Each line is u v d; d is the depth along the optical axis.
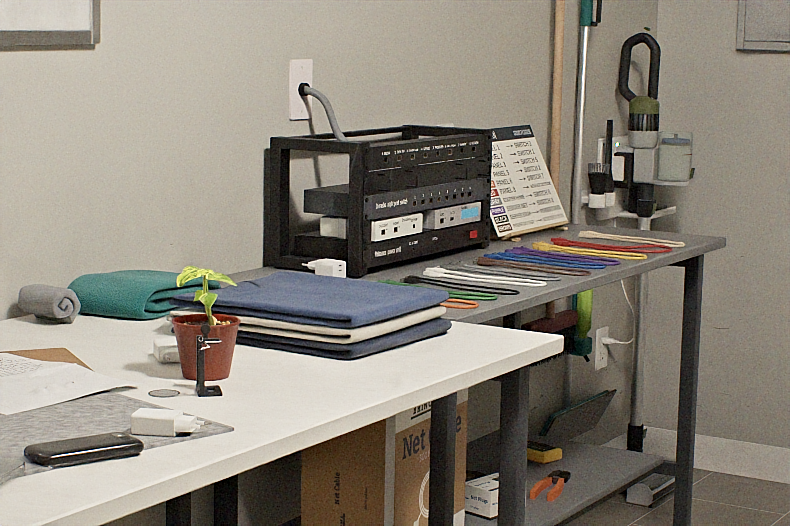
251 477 3.143
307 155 3.200
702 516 4.266
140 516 2.867
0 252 2.514
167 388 2.089
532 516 3.244
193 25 2.861
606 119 4.392
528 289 2.900
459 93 3.692
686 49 4.590
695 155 4.614
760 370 4.589
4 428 1.859
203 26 2.885
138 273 2.683
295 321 2.314
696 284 3.622
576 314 4.178
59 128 2.599
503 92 3.873
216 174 2.958
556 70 3.985
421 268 3.116
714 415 4.678
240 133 3.008
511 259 3.227
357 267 2.977
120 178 2.736
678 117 4.626
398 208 3.072
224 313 2.428
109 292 2.557
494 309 2.720
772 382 4.575
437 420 2.702
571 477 3.524
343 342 2.274
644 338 4.414
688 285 3.632
